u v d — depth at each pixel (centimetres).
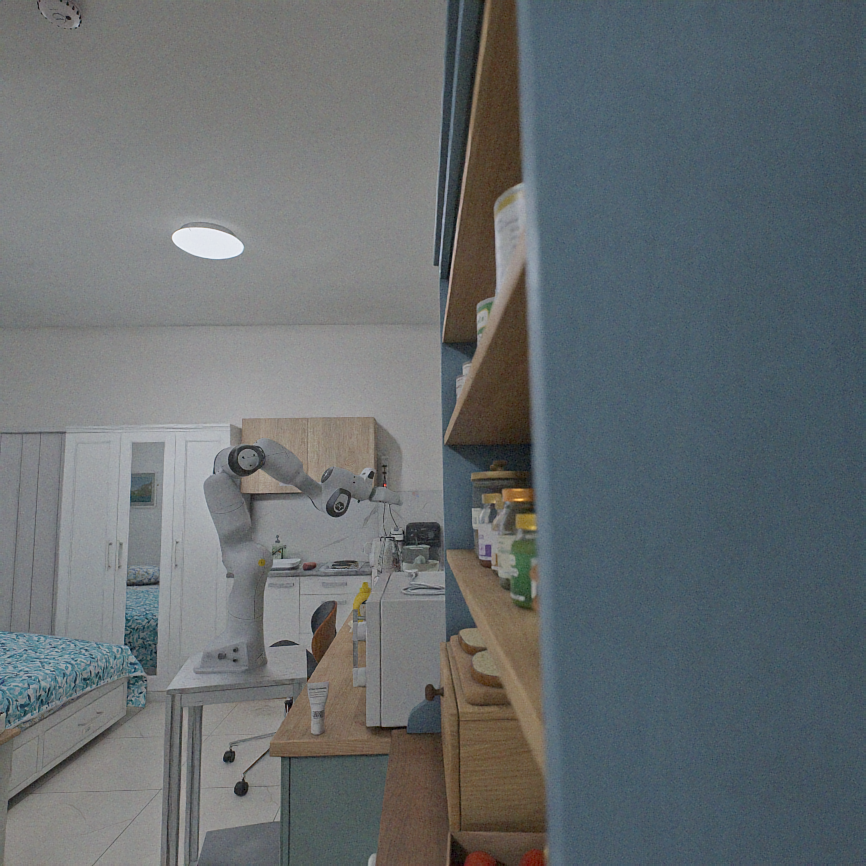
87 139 223.3
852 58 22.8
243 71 189.6
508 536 59.3
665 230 21.7
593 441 20.8
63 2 159.3
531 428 88.6
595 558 20.3
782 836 19.4
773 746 19.7
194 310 422.4
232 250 306.5
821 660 20.1
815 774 19.7
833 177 22.2
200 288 379.6
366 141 227.6
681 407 21.0
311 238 310.4
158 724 336.8
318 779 111.9
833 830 19.5
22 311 418.2
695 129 22.2
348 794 111.7
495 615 47.1
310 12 167.2
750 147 22.2
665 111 22.3
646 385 21.1
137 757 293.2
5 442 448.2
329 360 458.9
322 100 203.9
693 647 20.0
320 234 305.9
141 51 180.5
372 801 111.7
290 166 243.6
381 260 340.3
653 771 19.5
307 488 207.1
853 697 20.0
